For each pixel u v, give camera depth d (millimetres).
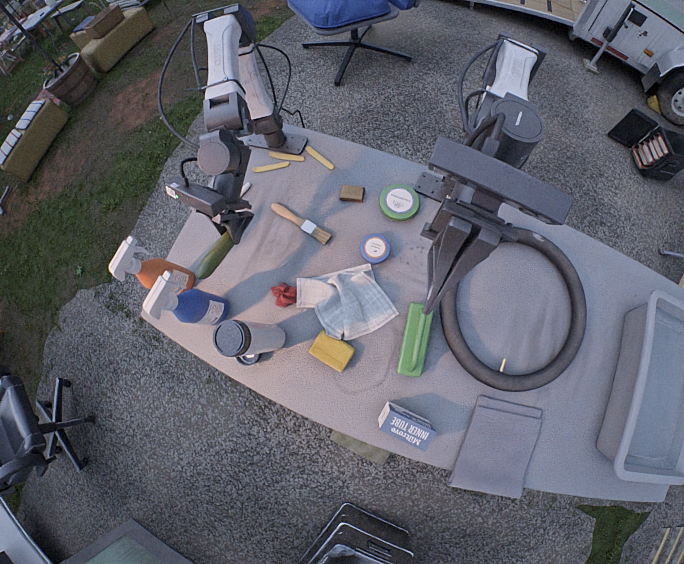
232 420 1216
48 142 1839
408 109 1774
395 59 1952
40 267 1483
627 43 1640
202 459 1142
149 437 1162
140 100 1957
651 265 1412
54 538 809
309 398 599
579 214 1527
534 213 202
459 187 285
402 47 2006
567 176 1613
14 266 1491
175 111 1865
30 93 2396
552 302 653
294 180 770
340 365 595
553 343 621
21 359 1250
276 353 631
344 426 578
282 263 697
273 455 1165
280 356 628
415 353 556
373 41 2037
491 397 589
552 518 992
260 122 671
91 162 1766
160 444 1154
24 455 631
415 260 694
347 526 899
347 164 782
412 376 580
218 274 691
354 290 671
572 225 1505
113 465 1085
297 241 714
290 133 823
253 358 614
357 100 1806
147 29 2323
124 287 1429
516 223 721
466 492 1087
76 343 1312
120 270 451
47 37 3221
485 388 596
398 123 1734
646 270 669
